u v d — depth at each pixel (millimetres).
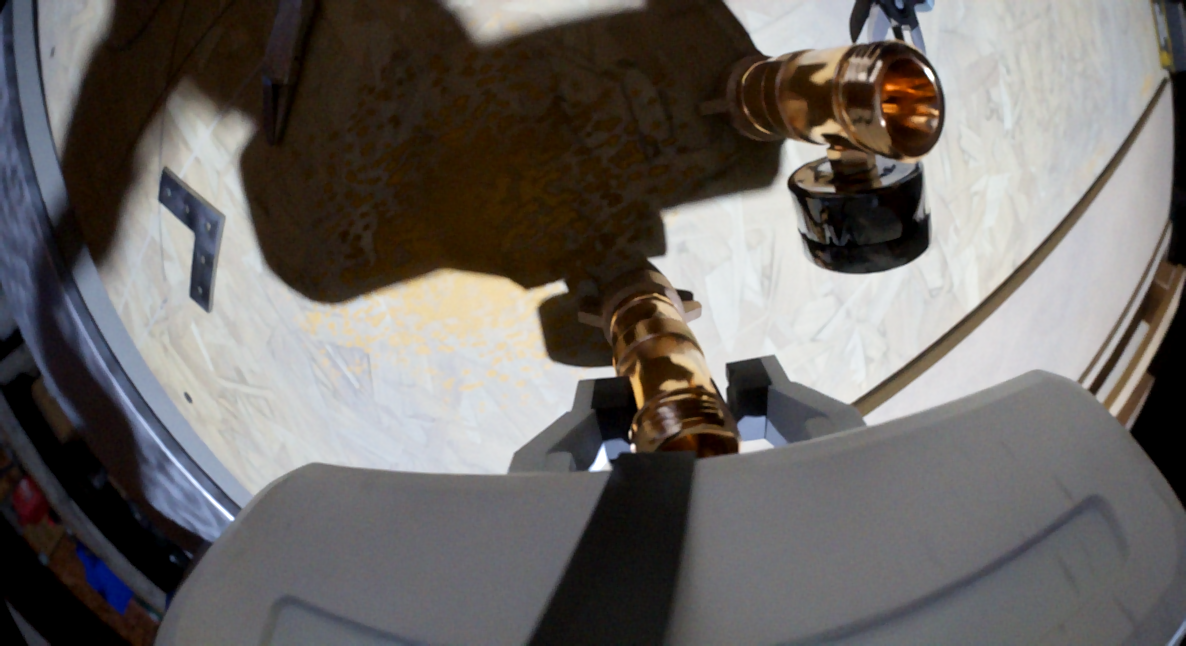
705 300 173
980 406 56
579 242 159
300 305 159
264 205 137
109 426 181
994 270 181
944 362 191
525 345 175
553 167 146
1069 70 118
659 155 147
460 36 121
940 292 183
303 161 132
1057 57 116
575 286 166
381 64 122
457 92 130
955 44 124
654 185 151
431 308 164
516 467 84
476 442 197
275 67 105
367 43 117
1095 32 96
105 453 200
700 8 123
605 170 147
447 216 150
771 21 125
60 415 563
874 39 116
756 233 162
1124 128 131
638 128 142
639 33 127
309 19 104
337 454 198
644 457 71
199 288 146
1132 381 198
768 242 164
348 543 56
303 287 155
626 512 55
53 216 109
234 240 141
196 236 132
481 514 63
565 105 137
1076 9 93
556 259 160
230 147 123
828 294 177
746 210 158
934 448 53
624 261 163
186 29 90
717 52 131
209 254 137
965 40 122
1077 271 178
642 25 125
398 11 113
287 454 198
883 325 188
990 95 134
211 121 115
